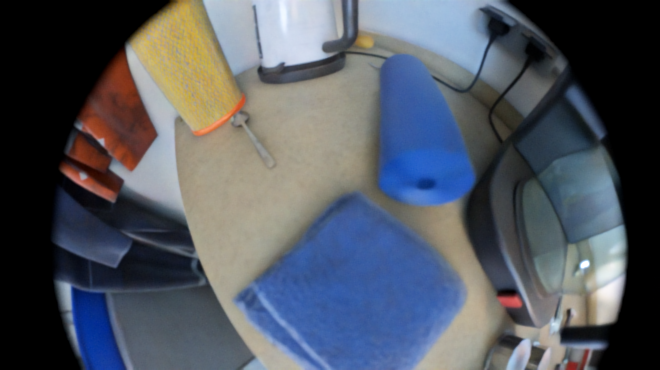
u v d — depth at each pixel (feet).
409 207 0.447
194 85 0.313
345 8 0.236
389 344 0.319
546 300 0.233
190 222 0.446
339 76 0.654
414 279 0.349
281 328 0.338
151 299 1.062
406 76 0.319
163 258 1.378
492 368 0.279
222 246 0.424
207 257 0.415
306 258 0.366
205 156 0.522
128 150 0.347
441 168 0.273
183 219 1.497
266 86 0.652
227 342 1.870
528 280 0.257
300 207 0.449
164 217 1.228
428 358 0.341
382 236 0.367
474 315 0.364
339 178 0.471
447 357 0.337
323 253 0.369
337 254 0.368
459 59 0.537
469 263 0.404
